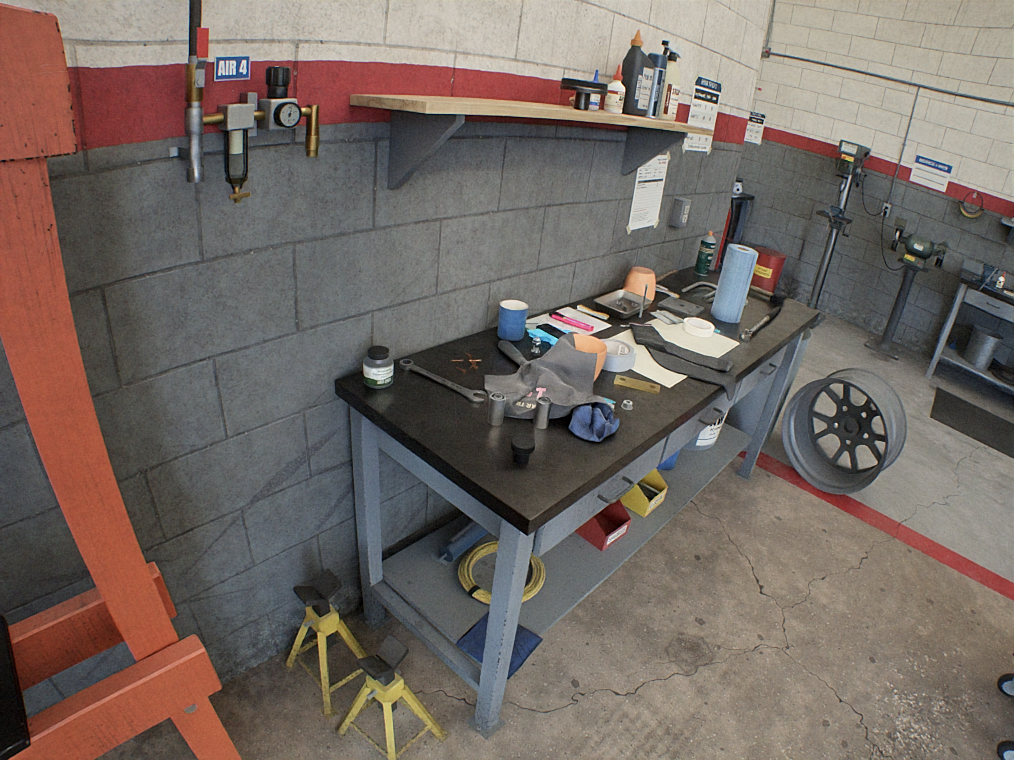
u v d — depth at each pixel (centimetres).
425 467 131.0
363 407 127.8
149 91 76.7
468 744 144.0
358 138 112.5
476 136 136.0
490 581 170.8
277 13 86.3
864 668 173.0
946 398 384.2
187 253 95.7
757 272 523.1
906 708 157.1
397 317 143.3
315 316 124.5
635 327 180.4
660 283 227.9
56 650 73.4
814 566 219.1
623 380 150.1
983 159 377.1
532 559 177.8
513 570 112.6
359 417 135.7
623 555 186.4
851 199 470.1
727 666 174.4
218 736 90.5
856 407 263.9
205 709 85.5
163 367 101.0
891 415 244.8
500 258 162.6
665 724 154.5
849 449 271.1
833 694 163.8
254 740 133.1
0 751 53.8
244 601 141.4
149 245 89.2
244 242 103.9
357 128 111.2
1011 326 400.4
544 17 132.9
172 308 97.8
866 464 291.7
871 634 186.9
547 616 161.3
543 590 169.9
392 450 138.9
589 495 121.6
